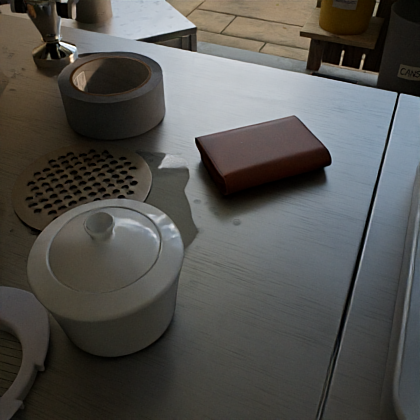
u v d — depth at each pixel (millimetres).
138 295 256
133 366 295
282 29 2812
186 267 352
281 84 553
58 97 531
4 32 658
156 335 299
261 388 284
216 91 541
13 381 287
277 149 426
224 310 325
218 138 438
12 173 433
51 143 467
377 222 387
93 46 626
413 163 444
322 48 2339
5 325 305
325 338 309
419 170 405
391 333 303
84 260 262
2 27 670
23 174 428
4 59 598
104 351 288
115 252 265
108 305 252
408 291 298
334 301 330
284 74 571
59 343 306
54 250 274
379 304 329
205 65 588
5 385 286
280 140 436
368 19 1974
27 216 388
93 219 270
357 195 411
